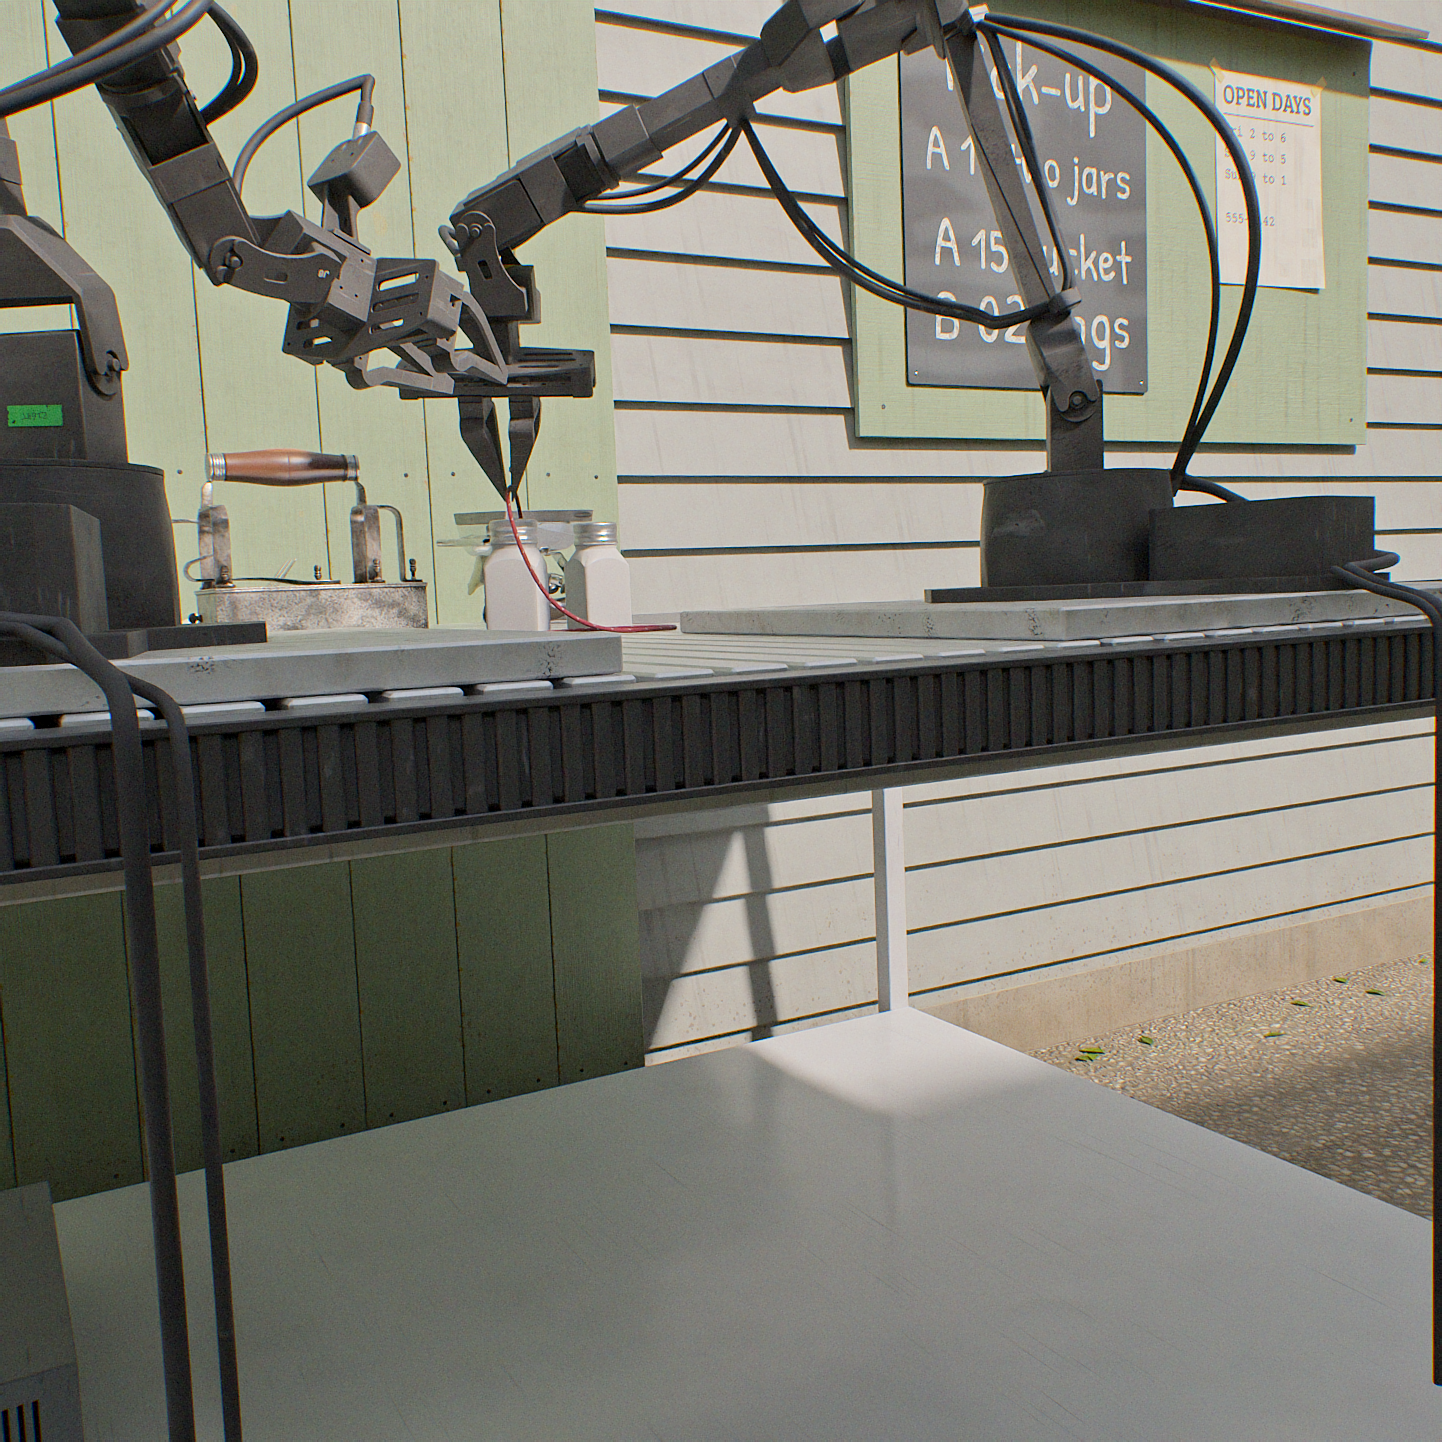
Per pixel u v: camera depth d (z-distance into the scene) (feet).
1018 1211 4.782
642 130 3.110
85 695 1.503
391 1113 6.357
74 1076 5.705
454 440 6.297
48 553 1.522
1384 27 8.944
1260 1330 3.988
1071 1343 3.956
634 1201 4.981
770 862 7.562
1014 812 8.388
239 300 5.817
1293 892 9.629
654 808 1.846
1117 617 2.247
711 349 7.206
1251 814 9.415
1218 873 9.299
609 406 6.652
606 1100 5.977
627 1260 4.547
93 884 1.513
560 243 6.481
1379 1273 4.281
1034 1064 6.203
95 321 1.974
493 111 6.288
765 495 7.417
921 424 7.777
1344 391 9.450
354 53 5.979
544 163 3.155
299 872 6.088
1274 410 9.135
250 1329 4.222
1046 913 8.578
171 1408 1.355
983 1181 5.028
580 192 3.208
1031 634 2.256
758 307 7.303
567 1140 5.560
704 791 1.728
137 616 1.994
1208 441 8.864
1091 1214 4.739
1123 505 2.871
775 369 7.385
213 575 3.645
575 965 6.756
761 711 1.777
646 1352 3.997
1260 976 9.514
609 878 6.814
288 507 5.965
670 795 1.705
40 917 5.605
